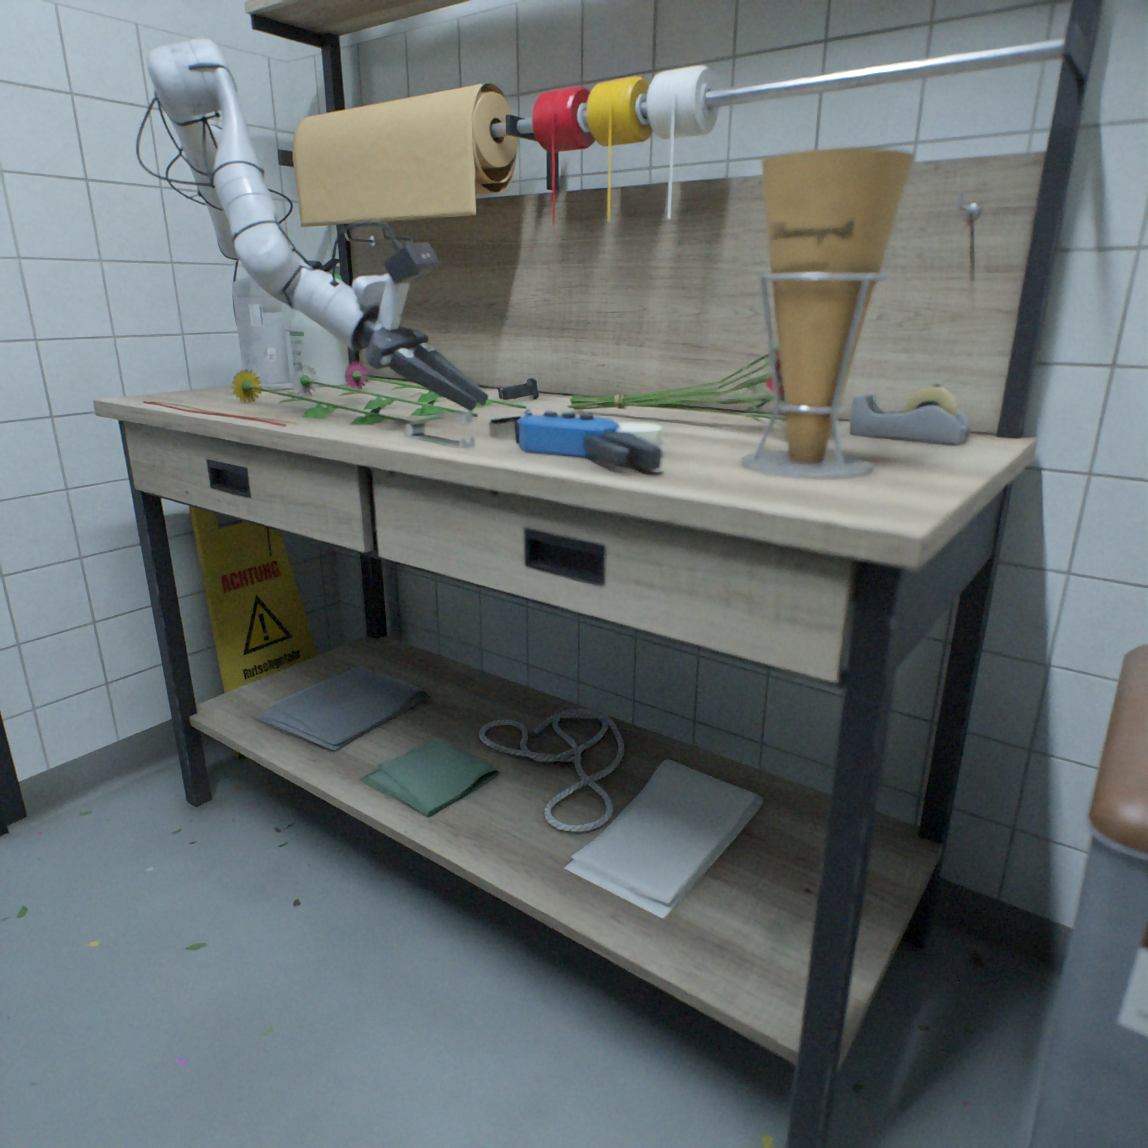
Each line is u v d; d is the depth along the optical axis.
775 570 0.800
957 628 1.248
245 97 1.827
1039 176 1.059
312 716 1.719
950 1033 1.267
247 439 1.254
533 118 1.314
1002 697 1.307
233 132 1.173
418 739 1.668
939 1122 1.131
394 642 2.129
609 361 1.524
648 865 1.283
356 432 1.178
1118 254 1.071
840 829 0.845
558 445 1.008
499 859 1.316
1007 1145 1.101
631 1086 1.181
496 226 1.597
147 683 1.914
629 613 0.923
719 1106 1.152
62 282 1.608
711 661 1.624
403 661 2.020
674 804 1.412
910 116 1.171
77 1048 1.236
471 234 1.639
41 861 1.641
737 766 1.578
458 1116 1.137
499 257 1.613
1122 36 1.012
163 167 1.716
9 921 1.484
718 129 1.339
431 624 2.115
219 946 1.430
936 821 1.351
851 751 0.814
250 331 1.632
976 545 1.063
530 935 1.457
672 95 1.168
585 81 1.457
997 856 1.381
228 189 1.160
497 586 1.039
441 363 1.178
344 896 1.549
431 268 1.128
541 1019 1.289
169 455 1.449
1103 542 1.167
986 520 1.088
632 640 1.730
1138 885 0.754
